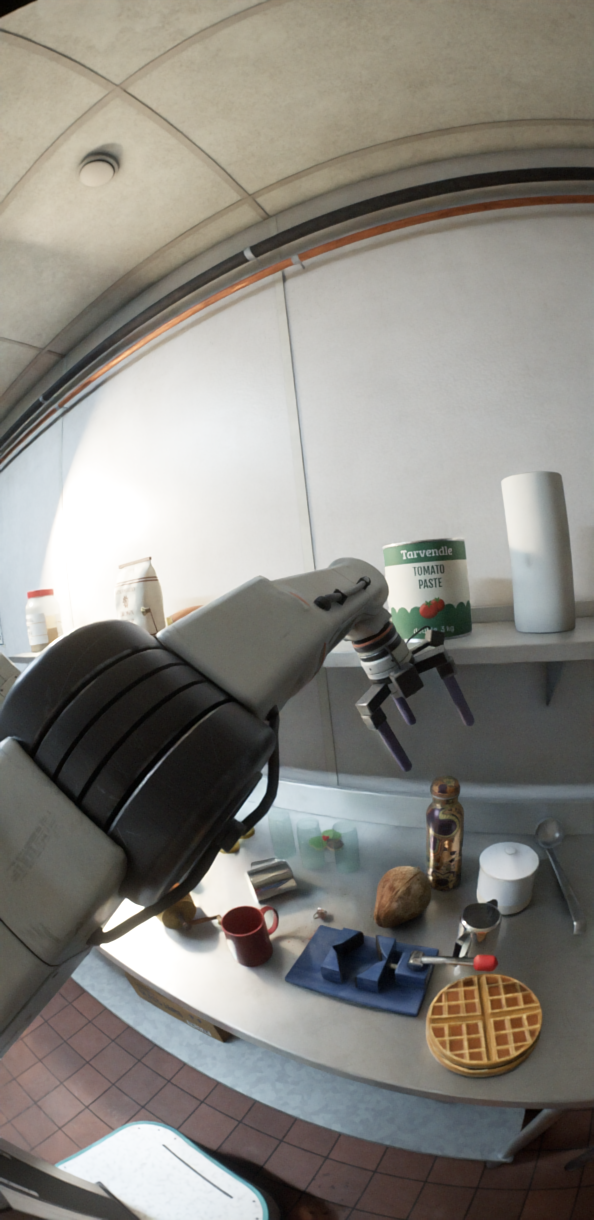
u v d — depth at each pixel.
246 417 1.043
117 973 1.065
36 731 0.122
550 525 0.590
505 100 0.320
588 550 0.732
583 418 0.682
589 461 0.697
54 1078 0.602
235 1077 0.677
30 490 1.646
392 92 0.367
